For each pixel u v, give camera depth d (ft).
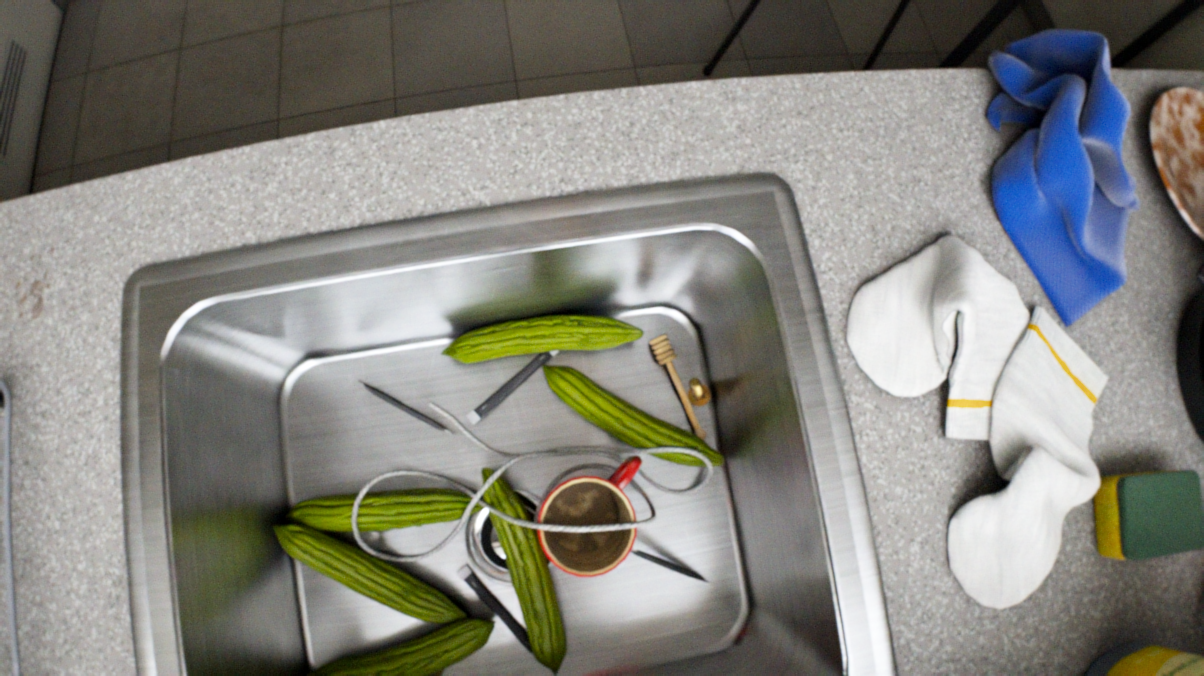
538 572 1.597
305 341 1.676
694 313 1.843
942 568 1.213
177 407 1.278
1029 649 1.170
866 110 1.484
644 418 1.714
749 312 1.488
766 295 1.378
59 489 1.173
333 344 1.747
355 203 1.363
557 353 1.864
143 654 1.089
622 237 1.369
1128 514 1.149
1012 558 1.192
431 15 5.008
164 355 1.258
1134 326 1.375
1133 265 1.420
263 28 4.936
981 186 1.449
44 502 1.163
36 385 1.226
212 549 1.303
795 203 1.395
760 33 5.099
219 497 1.377
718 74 4.963
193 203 1.350
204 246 1.325
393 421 1.794
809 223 1.396
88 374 1.239
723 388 1.740
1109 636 1.178
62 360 1.243
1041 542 1.152
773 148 1.441
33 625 1.095
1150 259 1.428
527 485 1.766
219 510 1.366
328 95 4.778
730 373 1.670
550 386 1.766
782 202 1.393
